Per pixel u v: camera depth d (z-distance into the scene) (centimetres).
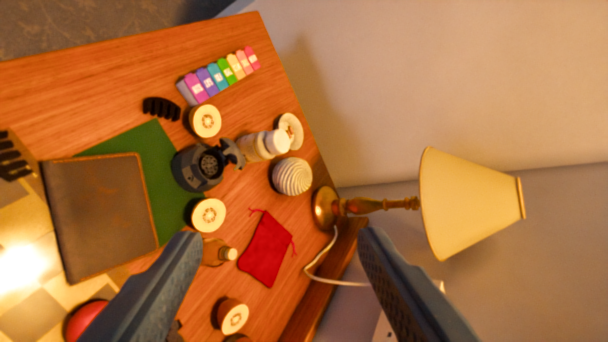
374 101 82.1
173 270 10.3
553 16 55.8
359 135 90.2
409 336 8.4
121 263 35.4
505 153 72.5
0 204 28.8
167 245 12.0
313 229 68.9
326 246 72.3
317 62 84.4
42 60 32.8
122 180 36.6
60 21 96.5
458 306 48.9
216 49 52.6
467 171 49.5
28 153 30.9
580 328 39.3
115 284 35.7
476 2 60.3
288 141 50.1
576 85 59.4
